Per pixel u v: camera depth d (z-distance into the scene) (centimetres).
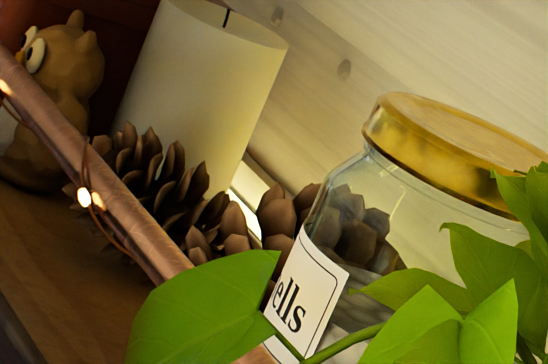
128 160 63.3
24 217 65.7
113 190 52.7
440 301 38.8
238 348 38.0
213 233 63.8
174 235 64.4
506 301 37.1
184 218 64.1
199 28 67.2
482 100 65.9
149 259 49.4
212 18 70.5
